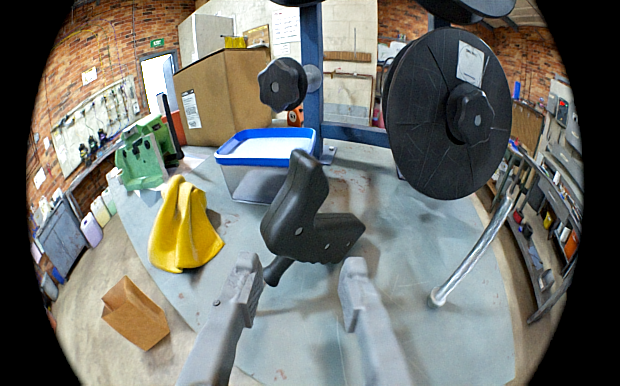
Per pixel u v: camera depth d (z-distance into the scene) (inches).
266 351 5.00
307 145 11.76
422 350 4.11
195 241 8.98
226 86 15.75
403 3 103.08
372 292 3.43
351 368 4.34
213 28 62.48
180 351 22.97
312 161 4.17
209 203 12.05
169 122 13.56
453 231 8.41
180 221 9.20
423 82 6.11
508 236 34.54
